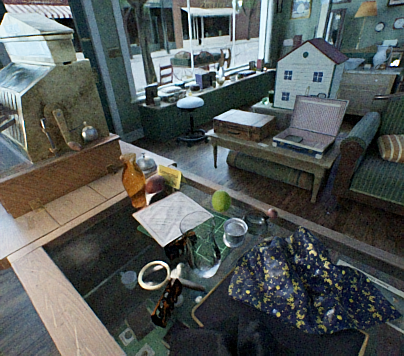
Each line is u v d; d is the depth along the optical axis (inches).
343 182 72.93
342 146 68.66
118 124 132.56
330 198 86.50
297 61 87.37
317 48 81.33
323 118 84.73
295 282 18.17
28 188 29.84
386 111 79.68
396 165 69.40
